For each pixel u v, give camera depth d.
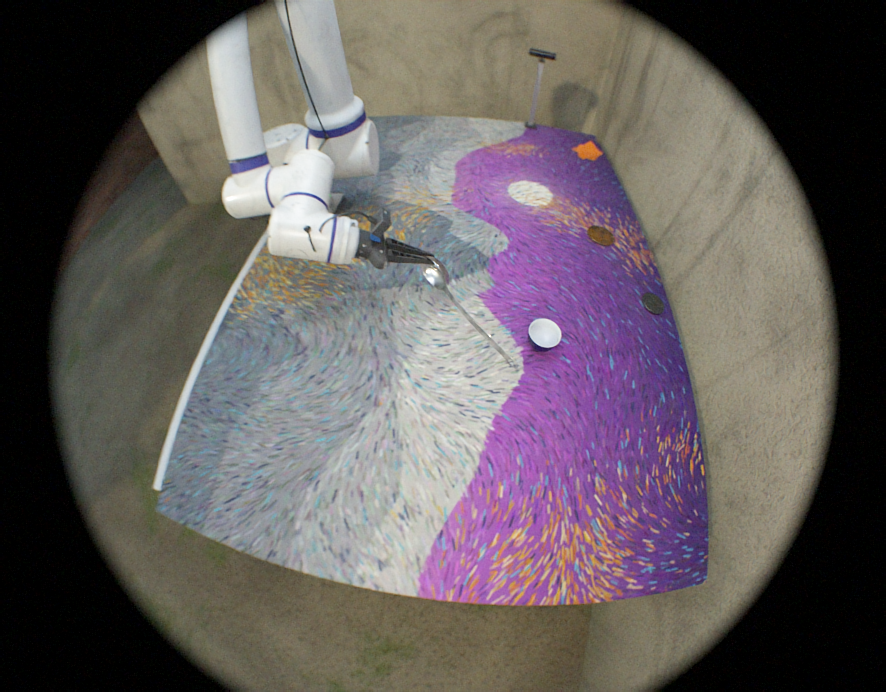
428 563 0.486
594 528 0.506
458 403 0.628
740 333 0.544
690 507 0.507
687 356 0.749
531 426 0.604
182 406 0.620
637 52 0.822
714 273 0.639
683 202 0.755
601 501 0.529
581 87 1.292
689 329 0.748
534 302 0.750
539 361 0.673
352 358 0.678
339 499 0.538
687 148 0.687
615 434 0.591
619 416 0.609
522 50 1.172
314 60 0.435
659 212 0.899
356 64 1.315
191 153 1.779
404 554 0.494
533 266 0.808
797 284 0.363
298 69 0.455
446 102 1.520
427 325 0.718
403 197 0.959
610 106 1.204
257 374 0.659
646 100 0.865
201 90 1.305
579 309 0.741
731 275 0.573
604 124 1.308
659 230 0.906
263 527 0.505
